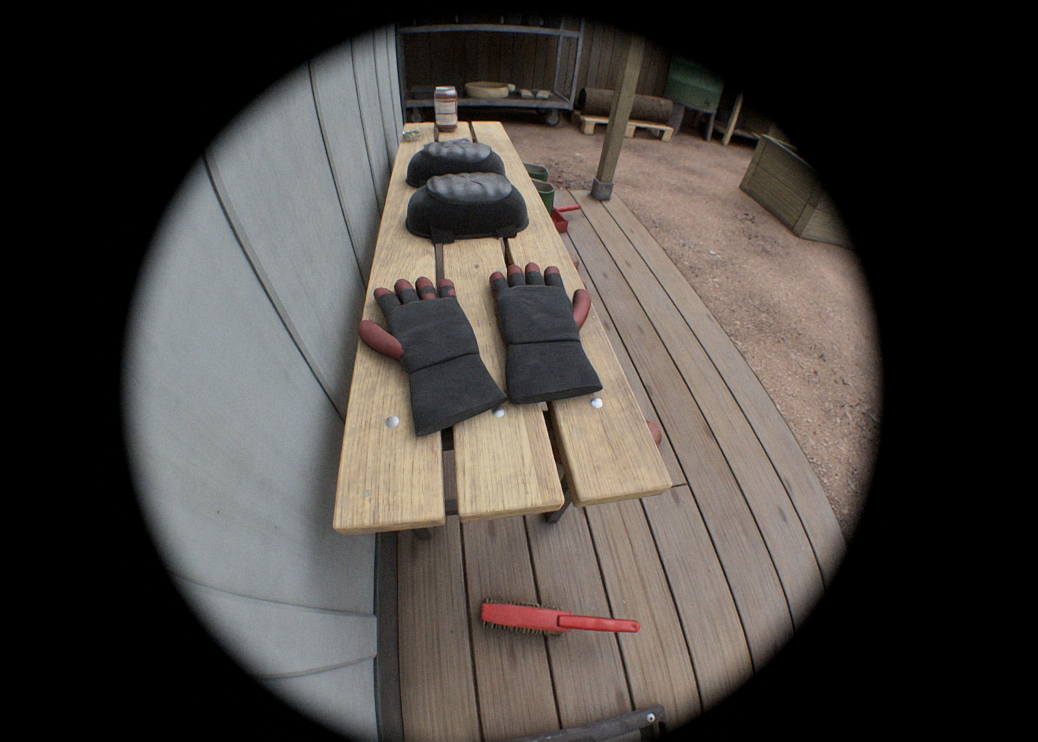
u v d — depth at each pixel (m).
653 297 1.200
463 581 0.635
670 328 1.103
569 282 0.477
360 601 0.431
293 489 0.299
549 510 0.300
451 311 0.388
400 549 0.662
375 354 0.379
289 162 0.318
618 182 1.867
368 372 0.363
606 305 1.156
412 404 0.322
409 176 0.646
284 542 0.270
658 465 0.312
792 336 1.129
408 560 0.651
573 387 0.338
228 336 0.222
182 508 0.162
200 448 0.185
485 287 0.461
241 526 0.216
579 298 0.420
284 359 0.305
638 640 0.578
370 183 0.699
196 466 0.180
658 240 1.467
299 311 0.330
